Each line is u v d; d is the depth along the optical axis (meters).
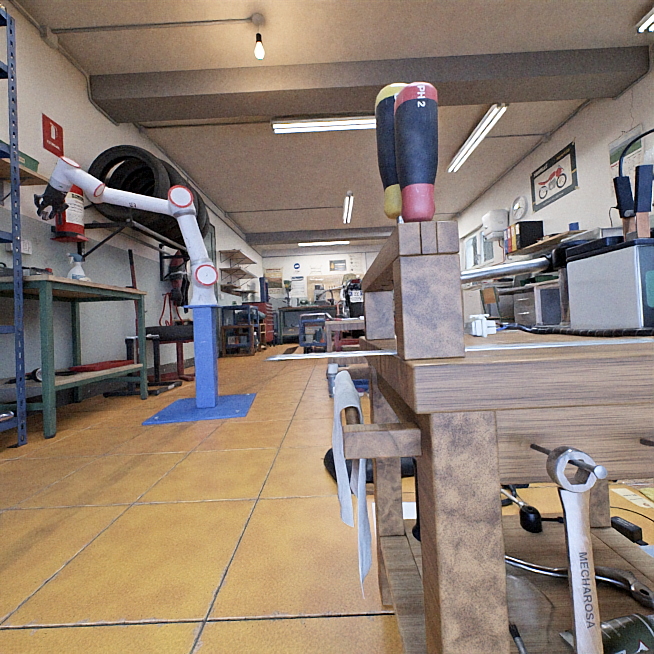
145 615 0.499
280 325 7.370
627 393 0.177
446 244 0.199
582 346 0.231
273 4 1.919
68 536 0.704
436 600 0.194
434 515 0.190
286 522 0.718
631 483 0.816
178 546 0.655
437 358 0.199
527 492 0.793
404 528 0.512
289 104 2.521
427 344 0.198
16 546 0.678
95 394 2.289
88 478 0.983
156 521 0.744
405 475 0.894
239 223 5.932
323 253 8.050
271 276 8.047
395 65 2.358
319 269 8.040
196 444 1.231
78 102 2.261
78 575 0.588
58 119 2.084
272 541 0.657
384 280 0.320
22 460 1.151
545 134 3.421
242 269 5.037
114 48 2.166
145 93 2.371
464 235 5.706
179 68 2.356
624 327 0.304
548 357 0.182
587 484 0.162
